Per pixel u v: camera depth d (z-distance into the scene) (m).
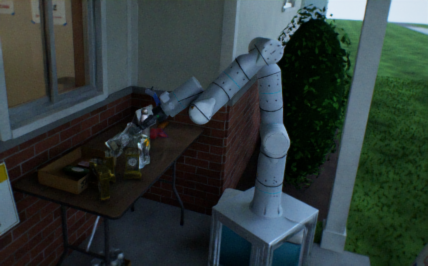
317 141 2.911
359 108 2.206
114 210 1.573
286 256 2.120
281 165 1.586
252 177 3.475
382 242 2.582
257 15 3.131
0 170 1.618
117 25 2.498
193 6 2.448
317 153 2.989
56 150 2.066
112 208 1.587
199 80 2.578
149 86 2.738
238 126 2.980
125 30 2.603
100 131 2.473
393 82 8.007
